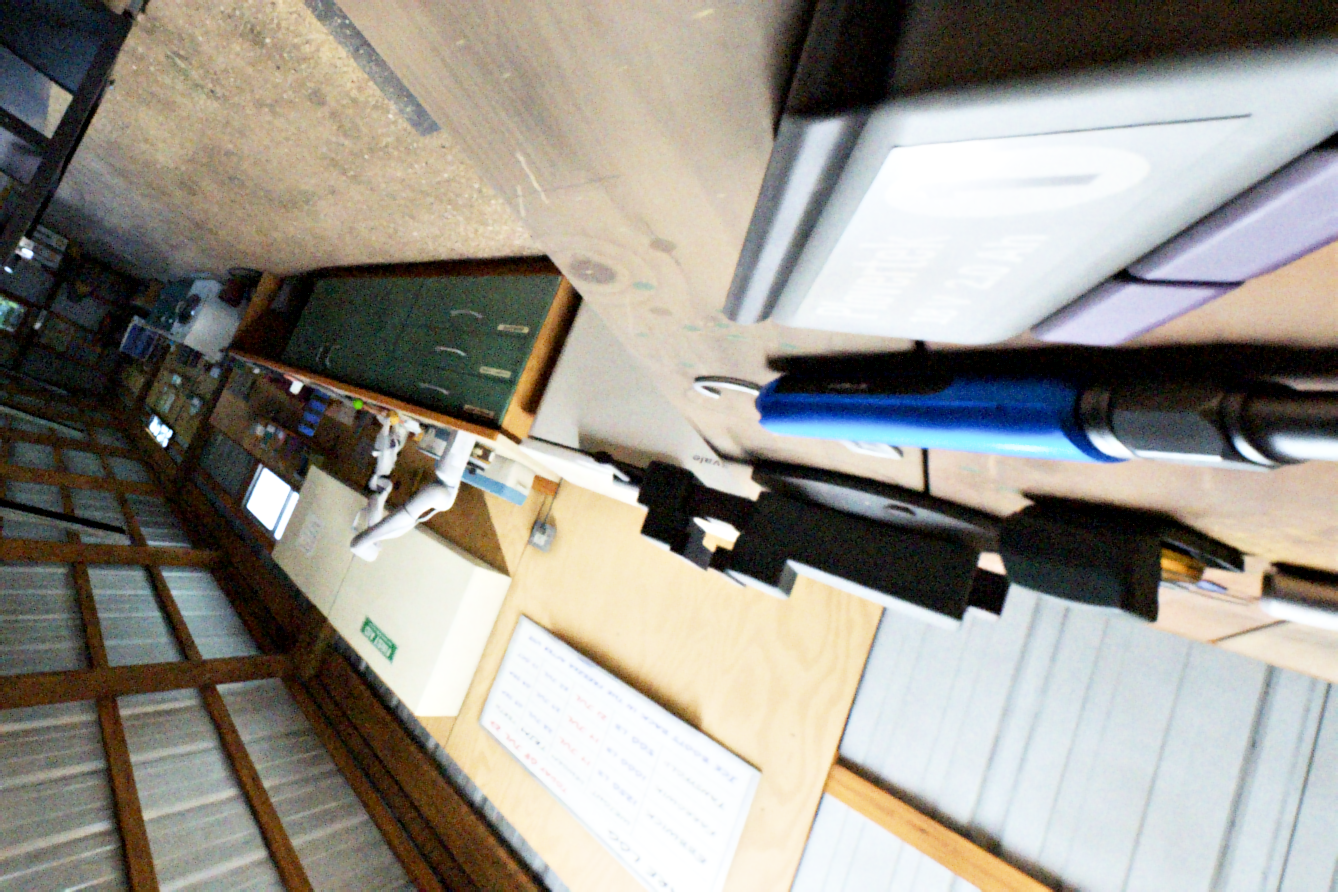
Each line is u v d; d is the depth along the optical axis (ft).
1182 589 1.049
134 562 10.710
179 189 9.585
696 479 1.720
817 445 1.248
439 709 5.696
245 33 4.546
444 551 6.008
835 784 3.869
